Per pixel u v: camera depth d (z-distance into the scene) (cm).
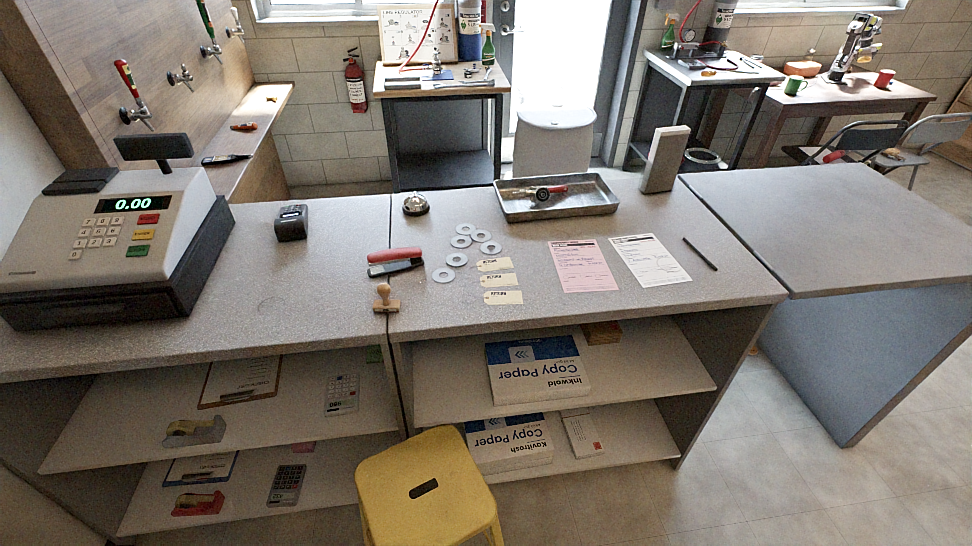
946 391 203.8
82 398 136.7
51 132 133.4
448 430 115.5
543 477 171.9
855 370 172.4
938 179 357.8
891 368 158.5
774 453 180.2
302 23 269.9
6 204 120.2
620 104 334.2
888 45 335.9
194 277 107.2
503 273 117.1
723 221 137.8
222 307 106.5
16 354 95.2
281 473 159.5
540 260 121.4
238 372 144.3
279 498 152.7
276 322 103.0
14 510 115.1
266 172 282.8
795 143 379.9
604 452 166.3
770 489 169.3
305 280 114.2
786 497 167.1
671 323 163.3
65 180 108.9
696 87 269.5
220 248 121.9
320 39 279.3
